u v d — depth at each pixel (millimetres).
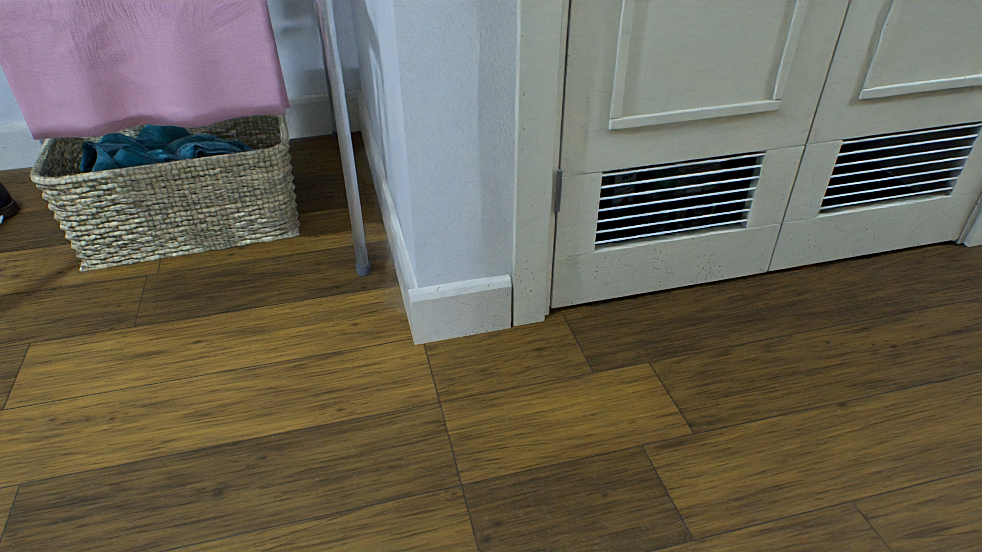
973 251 1339
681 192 1357
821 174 1159
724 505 887
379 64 1130
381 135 1330
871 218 1254
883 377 1068
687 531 857
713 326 1166
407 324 1173
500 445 965
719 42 962
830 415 1007
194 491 907
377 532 858
